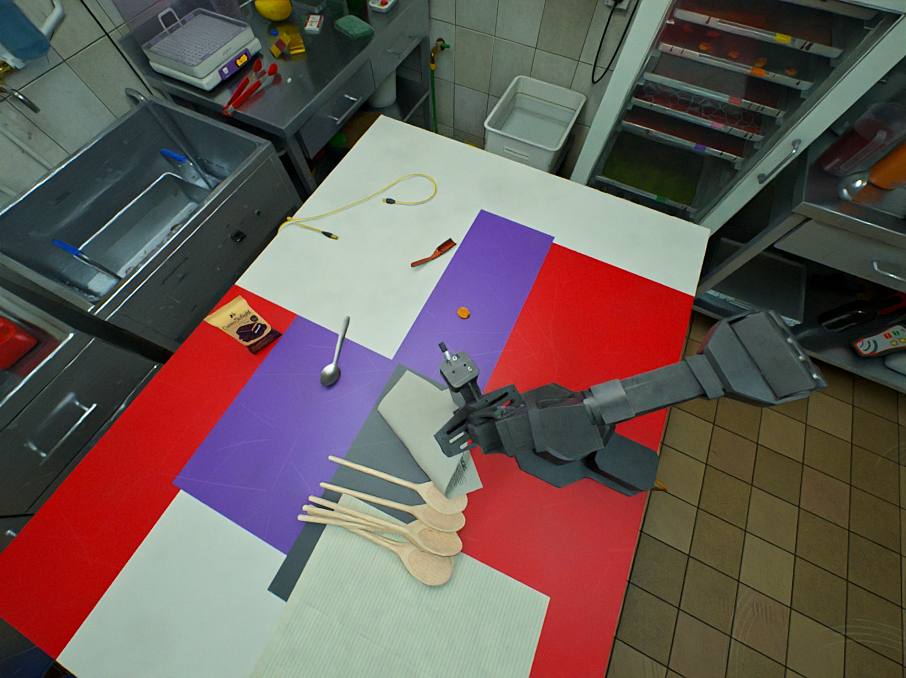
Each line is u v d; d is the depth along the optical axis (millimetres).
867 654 1285
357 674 573
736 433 1598
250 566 632
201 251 1041
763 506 1479
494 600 615
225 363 785
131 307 925
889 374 1435
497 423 410
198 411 741
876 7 685
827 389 1686
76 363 845
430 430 674
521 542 651
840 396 1673
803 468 1541
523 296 862
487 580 627
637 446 670
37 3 940
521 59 1564
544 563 638
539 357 798
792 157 945
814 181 1030
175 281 1006
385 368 784
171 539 647
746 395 356
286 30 1312
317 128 1234
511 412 420
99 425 962
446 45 1614
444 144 1073
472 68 1695
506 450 411
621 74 963
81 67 1064
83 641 587
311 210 964
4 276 1103
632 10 1265
